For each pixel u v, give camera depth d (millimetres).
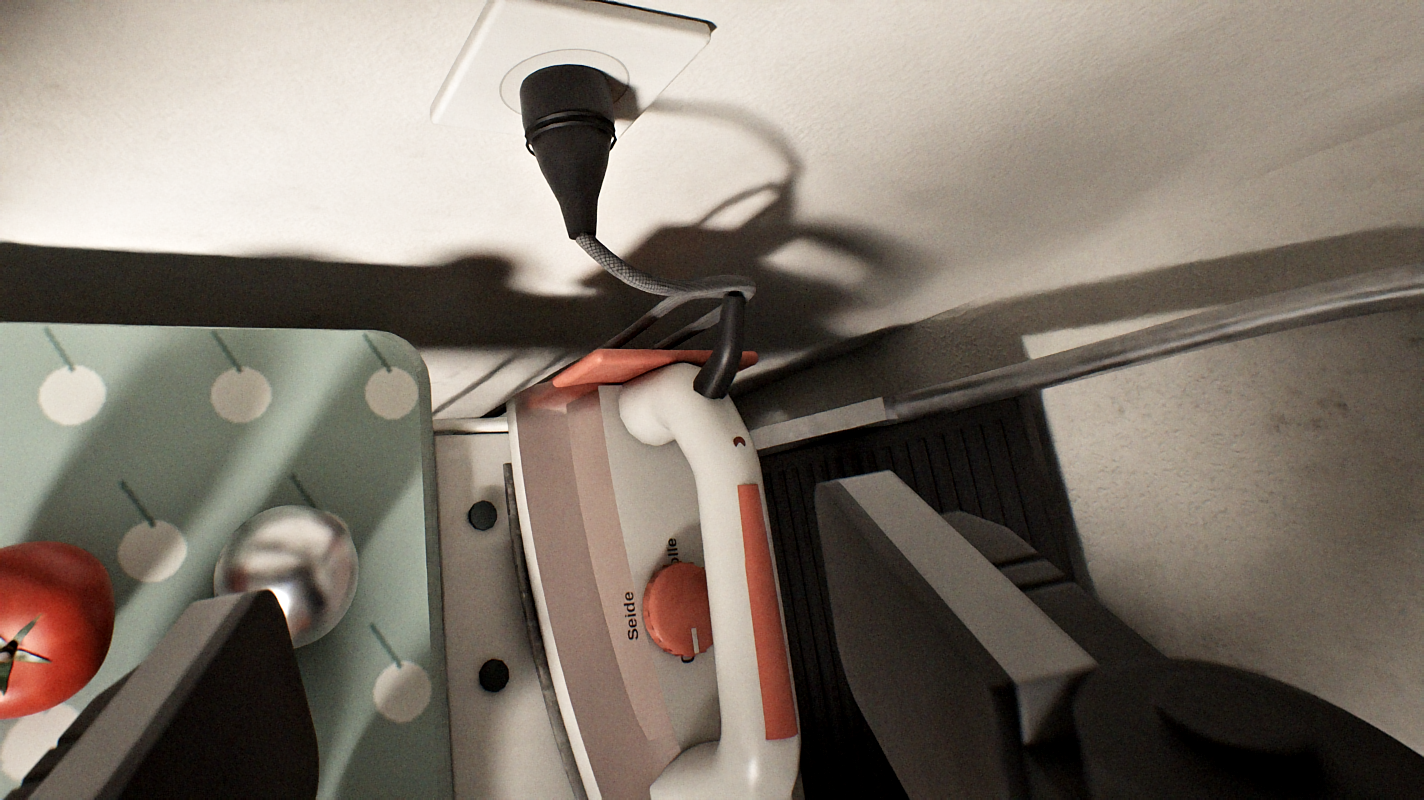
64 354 415
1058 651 52
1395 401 489
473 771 444
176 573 403
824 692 735
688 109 391
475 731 452
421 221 471
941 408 678
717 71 365
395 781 409
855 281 656
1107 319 632
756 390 994
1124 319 620
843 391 870
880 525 73
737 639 373
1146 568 594
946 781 61
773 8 329
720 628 380
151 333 435
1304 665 520
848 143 441
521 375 813
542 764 459
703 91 379
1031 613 57
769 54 358
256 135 372
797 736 367
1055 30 364
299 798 82
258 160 392
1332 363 509
